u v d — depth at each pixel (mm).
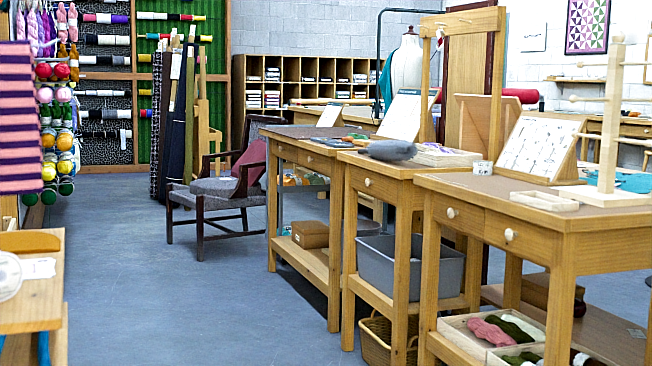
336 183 3088
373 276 2739
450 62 3672
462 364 2070
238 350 2970
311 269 3481
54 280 1341
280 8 9124
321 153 3081
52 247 1560
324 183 4349
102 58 7969
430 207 2213
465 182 2085
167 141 6195
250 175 4556
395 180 2460
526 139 2255
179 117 6009
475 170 2255
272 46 9165
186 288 3819
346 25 9499
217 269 4207
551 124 2179
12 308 1177
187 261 4373
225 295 3712
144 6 8147
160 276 4036
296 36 9265
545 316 2655
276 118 4678
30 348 1516
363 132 3871
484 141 2870
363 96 9080
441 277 2592
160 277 4016
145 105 8322
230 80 8523
